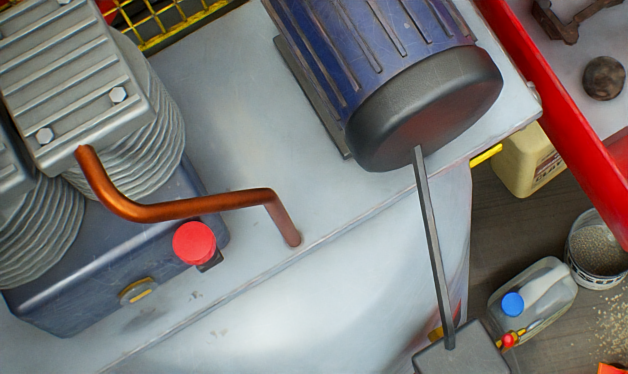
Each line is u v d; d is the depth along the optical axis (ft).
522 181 8.741
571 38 6.723
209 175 4.763
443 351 4.806
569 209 9.223
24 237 3.750
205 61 4.919
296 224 4.682
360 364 4.937
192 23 4.965
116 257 4.100
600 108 6.818
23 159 3.509
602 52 6.925
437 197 4.982
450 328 4.439
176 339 4.756
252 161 4.773
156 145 3.890
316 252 4.782
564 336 8.920
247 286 4.627
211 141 4.808
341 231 4.688
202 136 4.817
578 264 8.540
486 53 4.389
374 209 4.688
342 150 4.699
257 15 4.973
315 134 4.795
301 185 4.731
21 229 3.693
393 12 4.277
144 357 4.812
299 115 4.824
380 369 5.038
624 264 9.054
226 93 4.870
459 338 4.819
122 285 4.345
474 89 4.285
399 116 4.160
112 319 4.600
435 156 4.741
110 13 4.696
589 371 8.830
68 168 3.515
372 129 4.217
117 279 4.258
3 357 4.575
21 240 3.747
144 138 3.768
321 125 4.806
